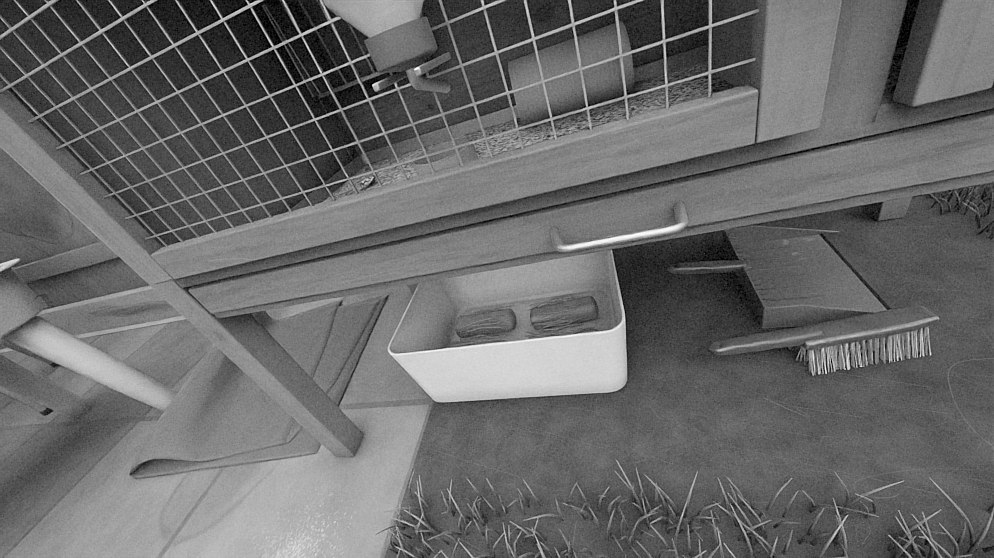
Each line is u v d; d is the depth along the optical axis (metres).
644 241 0.315
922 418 0.446
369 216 0.313
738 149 0.256
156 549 0.640
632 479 0.493
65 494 0.834
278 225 0.334
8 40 0.342
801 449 0.460
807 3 0.191
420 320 0.741
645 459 0.508
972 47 0.191
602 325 0.723
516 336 0.775
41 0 0.368
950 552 0.355
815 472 0.437
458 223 0.328
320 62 0.697
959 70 0.198
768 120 0.225
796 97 0.216
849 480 0.422
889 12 0.203
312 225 0.329
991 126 0.225
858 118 0.235
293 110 0.666
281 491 0.655
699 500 0.451
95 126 0.392
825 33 0.197
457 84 0.707
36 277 1.475
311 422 0.604
